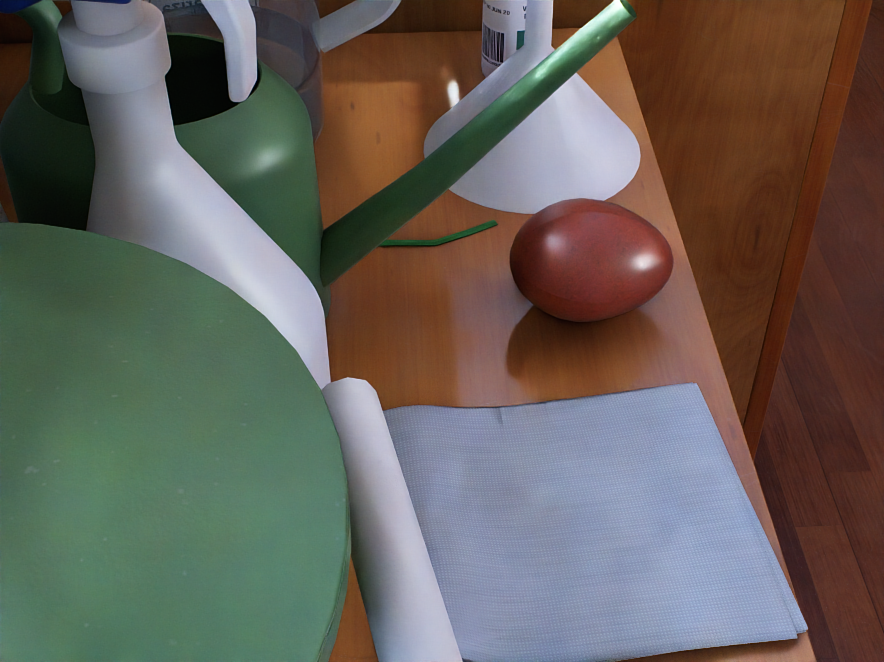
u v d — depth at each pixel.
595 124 0.672
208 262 0.423
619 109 0.737
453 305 0.604
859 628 1.470
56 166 0.492
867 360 1.814
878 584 1.517
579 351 0.580
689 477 0.515
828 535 1.573
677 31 0.841
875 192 2.126
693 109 0.885
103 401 0.267
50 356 0.277
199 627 0.230
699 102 0.881
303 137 0.521
